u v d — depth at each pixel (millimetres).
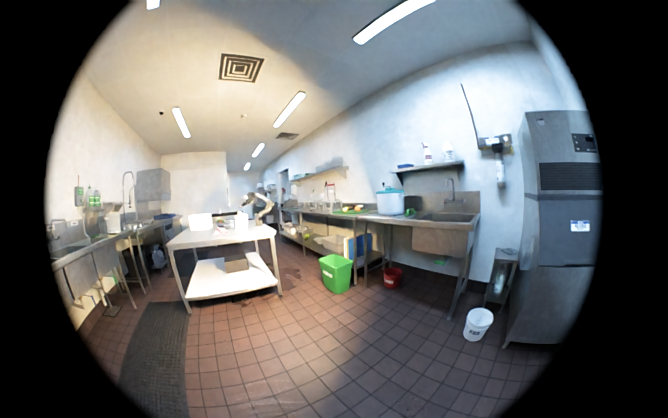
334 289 1765
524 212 746
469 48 811
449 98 1291
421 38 950
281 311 1446
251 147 4457
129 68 489
